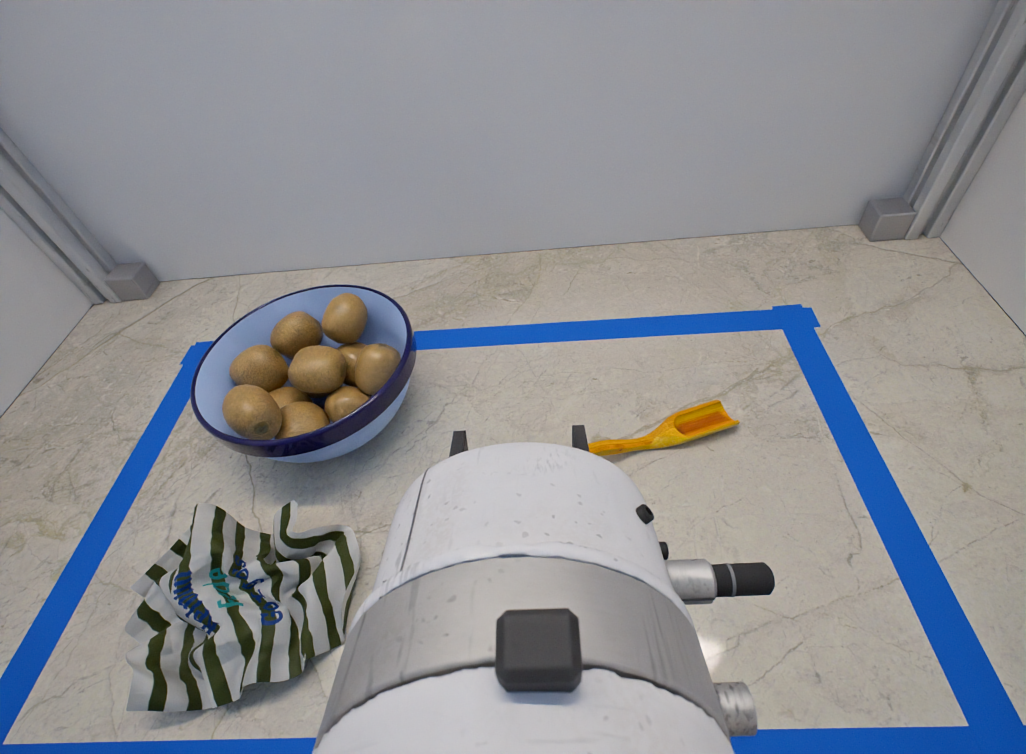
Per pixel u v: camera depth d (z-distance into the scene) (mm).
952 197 581
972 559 385
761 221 650
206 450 524
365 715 79
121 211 643
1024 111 499
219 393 486
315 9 483
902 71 520
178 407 566
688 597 129
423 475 148
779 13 483
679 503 436
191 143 579
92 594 437
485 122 560
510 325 597
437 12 484
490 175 606
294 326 506
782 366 519
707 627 373
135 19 489
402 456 495
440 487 136
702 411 481
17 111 553
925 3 477
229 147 582
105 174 606
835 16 485
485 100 543
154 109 551
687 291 604
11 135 572
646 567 117
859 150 581
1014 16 459
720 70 520
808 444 460
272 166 599
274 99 543
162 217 650
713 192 621
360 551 437
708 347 545
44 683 395
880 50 506
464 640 81
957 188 573
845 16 485
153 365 615
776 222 651
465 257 691
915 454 444
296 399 496
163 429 548
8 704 388
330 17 487
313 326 518
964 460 436
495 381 544
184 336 644
